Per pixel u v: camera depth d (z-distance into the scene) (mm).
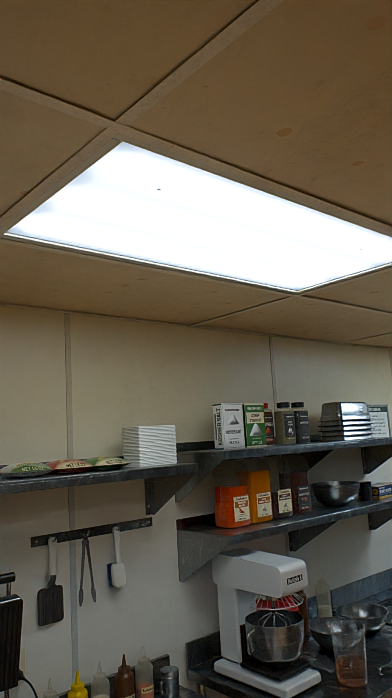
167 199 1271
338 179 1212
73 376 2236
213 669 2321
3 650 1671
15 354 2093
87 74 819
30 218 1333
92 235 1464
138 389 2432
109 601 2189
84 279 1844
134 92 868
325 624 2610
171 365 2572
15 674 1696
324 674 2212
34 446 2086
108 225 1403
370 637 2576
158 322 2534
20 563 1987
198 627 2447
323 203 1317
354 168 1162
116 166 1106
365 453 3446
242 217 1401
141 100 880
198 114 933
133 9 700
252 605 2308
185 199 1277
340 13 728
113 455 2301
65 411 2190
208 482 2610
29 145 998
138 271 1788
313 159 1112
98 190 1206
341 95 904
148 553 2339
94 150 1021
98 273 1787
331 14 729
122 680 2009
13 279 1803
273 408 2982
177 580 2413
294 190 1237
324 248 1674
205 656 2408
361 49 798
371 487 3037
